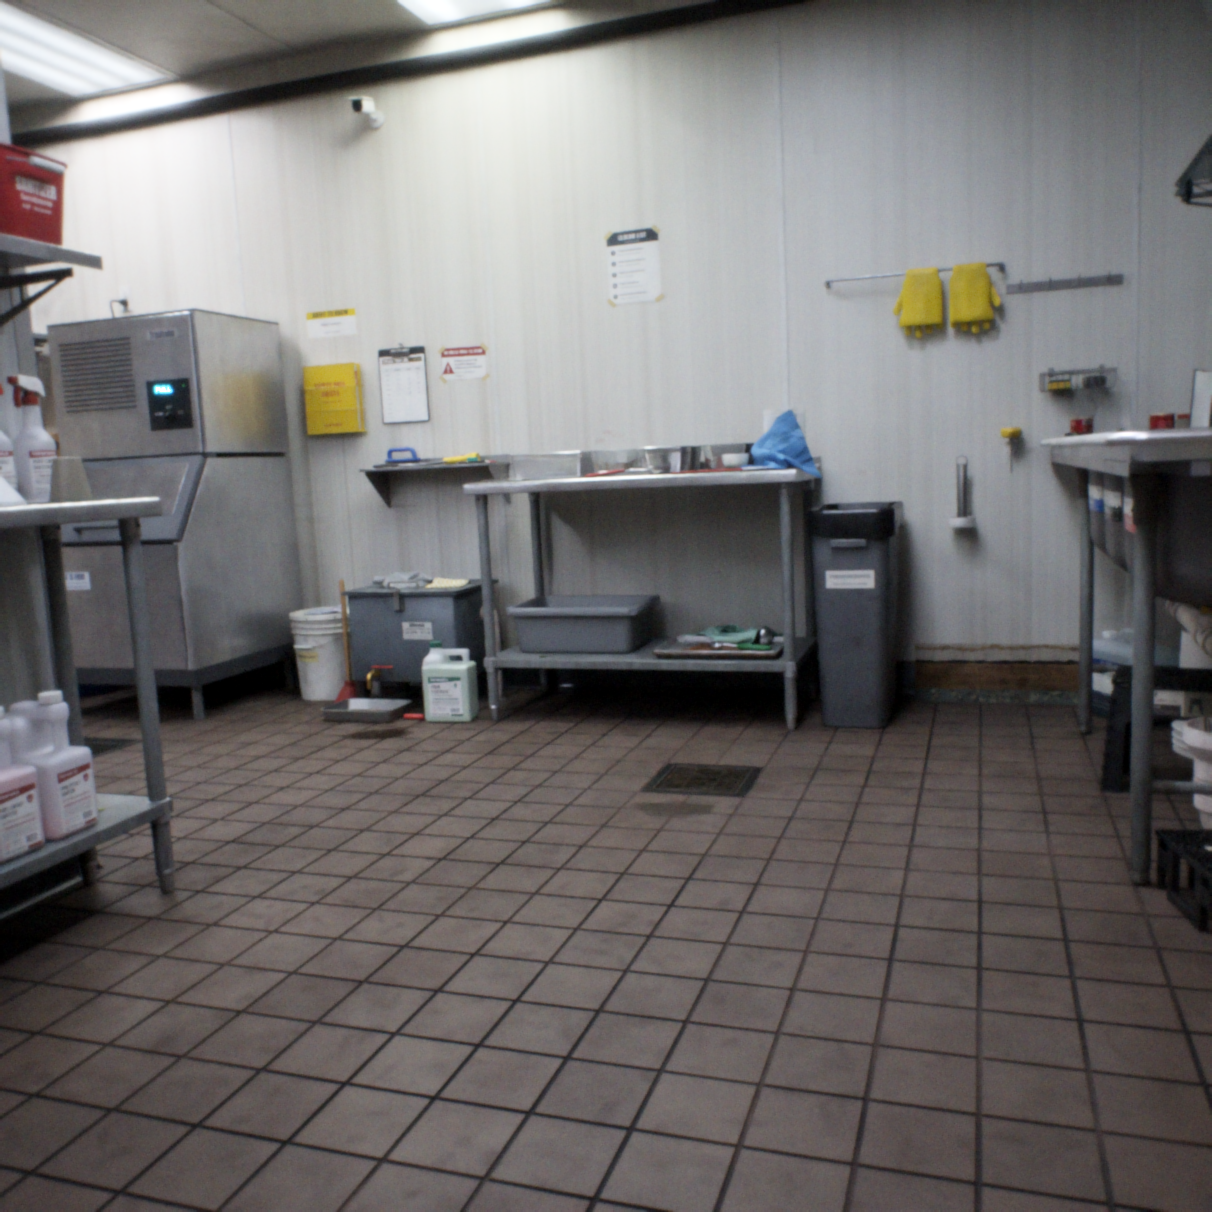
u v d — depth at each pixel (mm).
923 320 3960
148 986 2090
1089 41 3738
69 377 4573
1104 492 2901
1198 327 3751
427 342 4690
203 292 5018
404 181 4623
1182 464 1880
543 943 2198
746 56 4107
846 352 4138
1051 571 4011
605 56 4278
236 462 4584
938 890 2365
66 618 2561
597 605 4445
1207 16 3617
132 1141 1595
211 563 4433
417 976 2079
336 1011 1957
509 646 4760
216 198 4928
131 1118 1654
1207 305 3733
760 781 3237
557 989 2001
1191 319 3754
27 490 2425
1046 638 4048
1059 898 2301
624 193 4328
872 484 4174
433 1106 1648
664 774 3357
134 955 2232
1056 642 4038
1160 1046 1714
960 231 3952
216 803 3270
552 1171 1482
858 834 2738
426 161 4578
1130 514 2402
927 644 4189
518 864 2645
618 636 4087
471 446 4690
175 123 4943
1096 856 2514
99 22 4272
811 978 1995
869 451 4161
